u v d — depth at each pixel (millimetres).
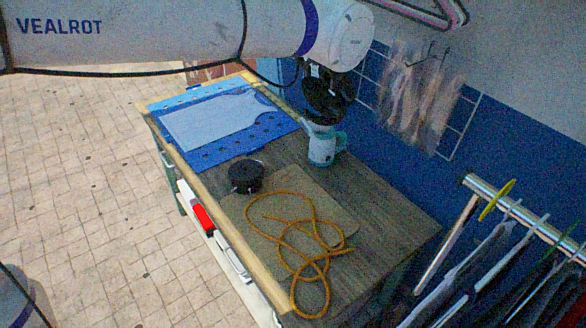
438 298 589
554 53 682
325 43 452
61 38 252
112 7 267
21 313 510
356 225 997
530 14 689
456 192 1040
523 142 809
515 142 826
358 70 1176
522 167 836
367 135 1278
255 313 1345
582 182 735
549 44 683
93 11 258
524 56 731
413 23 925
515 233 926
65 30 250
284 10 397
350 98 846
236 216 1004
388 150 1217
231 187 1095
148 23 291
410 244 960
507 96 797
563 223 805
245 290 1415
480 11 768
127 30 281
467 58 809
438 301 607
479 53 810
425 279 723
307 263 878
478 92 853
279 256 900
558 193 788
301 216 1014
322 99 845
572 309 564
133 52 300
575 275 532
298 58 599
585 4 608
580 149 713
